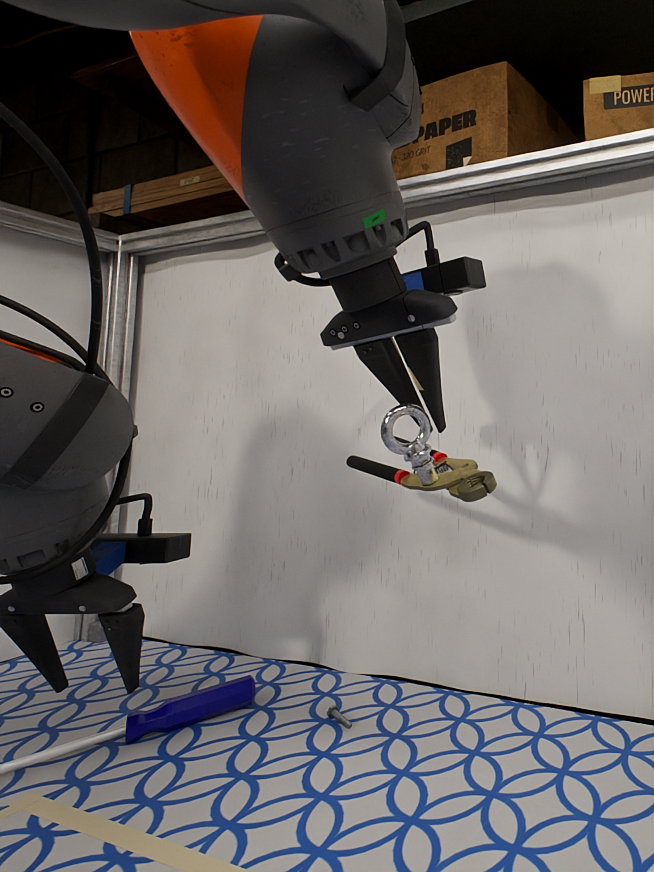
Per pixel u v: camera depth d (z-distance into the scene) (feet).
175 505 2.876
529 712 2.029
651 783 1.619
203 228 2.866
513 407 2.259
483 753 1.780
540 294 2.269
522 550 2.185
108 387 1.609
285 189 1.200
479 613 2.222
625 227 2.177
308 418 2.641
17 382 1.384
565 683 2.083
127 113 6.464
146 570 2.925
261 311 2.801
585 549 2.108
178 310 3.012
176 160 6.107
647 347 2.099
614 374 2.138
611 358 2.148
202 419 2.866
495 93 3.016
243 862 1.371
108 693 2.270
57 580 1.664
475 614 2.227
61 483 1.501
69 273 2.932
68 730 2.006
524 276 2.299
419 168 3.201
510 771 1.685
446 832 1.442
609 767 1.697
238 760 1.780
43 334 2.822
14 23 6.937
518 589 2.176
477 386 2.323
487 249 2.371
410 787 1.621
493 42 3.384
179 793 1.634
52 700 2.234
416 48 3.427
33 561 1.581
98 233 2.963
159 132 6.230
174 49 1.078
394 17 1.130
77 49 7.370
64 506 1.598
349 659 2.392
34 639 1.781
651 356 2.090
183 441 2.897
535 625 2.138
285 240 1.269
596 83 2.734
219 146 1.166
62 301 2.898
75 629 2.866
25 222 2.693
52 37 7.162
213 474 2.813
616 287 2.168
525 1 3.064
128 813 1.563
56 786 1.697
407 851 1.383
